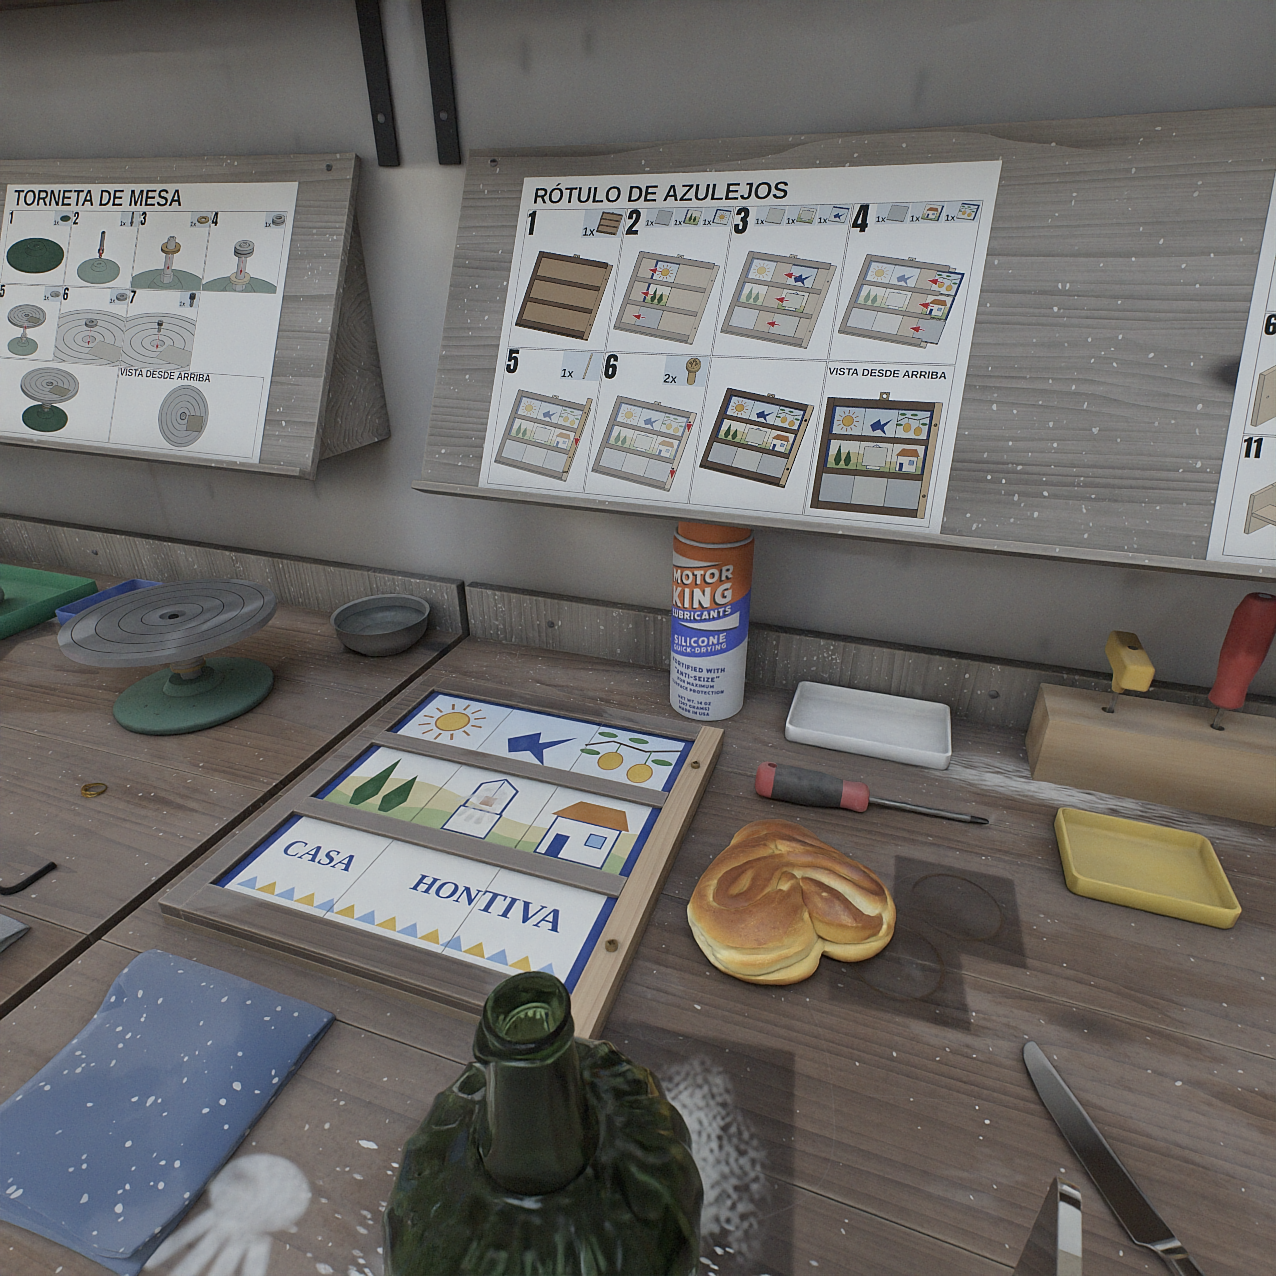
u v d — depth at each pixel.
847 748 0.771
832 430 0.641
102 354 0.883
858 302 0.639
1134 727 0.693
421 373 0.895
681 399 0.681
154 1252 0.396
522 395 0.727
